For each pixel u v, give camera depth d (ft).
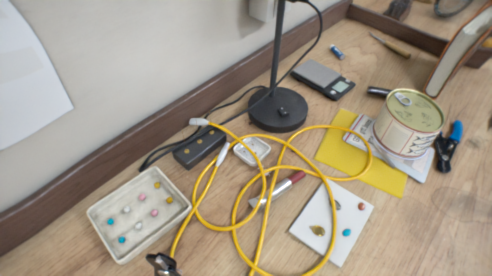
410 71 2.076
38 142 1.039
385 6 3.092
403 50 2.162
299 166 1.468
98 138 1.273
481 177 1.416
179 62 1.417
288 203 1.322
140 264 1.127
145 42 1.205
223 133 1.535
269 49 1.913
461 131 1.595
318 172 1.409
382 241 1.194
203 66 1.568
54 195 1.166
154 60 1.293
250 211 1.293
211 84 1.627
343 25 2.551
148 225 1.234
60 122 1.079
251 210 1.296
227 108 1.771
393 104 1.454
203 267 1.125
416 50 2.302
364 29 2.513
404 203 1.319
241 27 1.645
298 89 1.904
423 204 1.311
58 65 0.957
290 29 2.086
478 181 1.399
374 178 1.415
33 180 1.099
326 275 1.103
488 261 1.137
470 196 1.337
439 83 1.735
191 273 1.109
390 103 1.458
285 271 1.116
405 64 2.140
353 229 1.215
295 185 1.389
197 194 1.352
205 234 1.219
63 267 1.098
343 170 1.449
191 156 1.425
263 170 1.386
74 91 1.063
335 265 1.124
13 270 1.097
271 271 1.116
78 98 1.093
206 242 1.195
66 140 1.142
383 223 1.252
